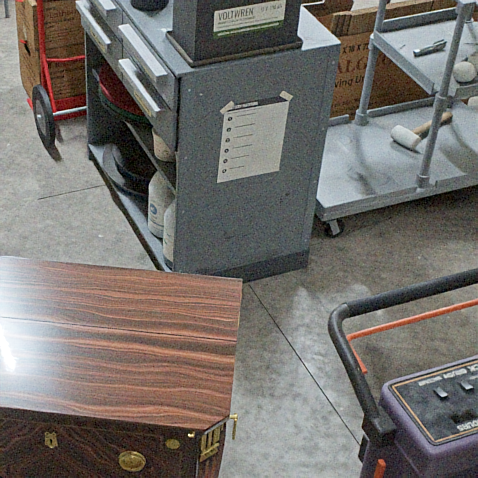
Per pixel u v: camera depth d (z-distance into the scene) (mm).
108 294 2350
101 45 3508
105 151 3940
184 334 2255
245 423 3089
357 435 3058
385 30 3757
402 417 1824
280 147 3213
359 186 3667
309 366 3267
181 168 3121
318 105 3158
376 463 1954
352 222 3819
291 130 3185
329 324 1918
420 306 3480
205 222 3308
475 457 1805
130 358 2200
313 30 3087
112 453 2171
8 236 3741
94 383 2145
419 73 3473
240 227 3380
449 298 3511
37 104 4106
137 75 3191
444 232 3779
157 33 3065
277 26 2946
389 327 1995
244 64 2956
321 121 3203
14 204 3884
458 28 3249
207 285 2376
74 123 4301
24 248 3691
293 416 3111
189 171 3140
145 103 3107
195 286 2373
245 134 3127
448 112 3988
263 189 3306
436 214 3859
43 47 4048
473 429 1801
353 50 3954
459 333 3384
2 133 4241
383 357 3300
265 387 3199
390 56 3617
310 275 3594
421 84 3478
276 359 3289
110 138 4068
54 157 4116
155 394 2123
